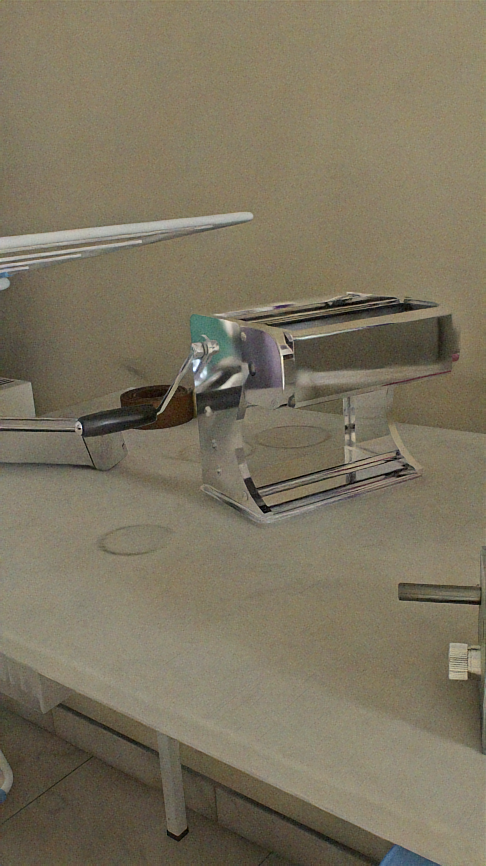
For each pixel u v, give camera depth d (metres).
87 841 1.339
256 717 0.428
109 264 1.178
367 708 0.429
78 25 1.094
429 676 0.453
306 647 0.490
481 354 0.866
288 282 0.994
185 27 0.988
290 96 0.925
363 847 1.173
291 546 0.629
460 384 0.890
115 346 1.217
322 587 0.562
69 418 0.842
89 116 1.126
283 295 1.004
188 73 1.003
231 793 1.318
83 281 1.222
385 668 0.464
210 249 1.056
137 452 0.886
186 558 0.621
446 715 0.419
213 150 1.011
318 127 0.913
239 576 0.586
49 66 1.148
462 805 0.358
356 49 0.861
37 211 1.245
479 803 0.359
